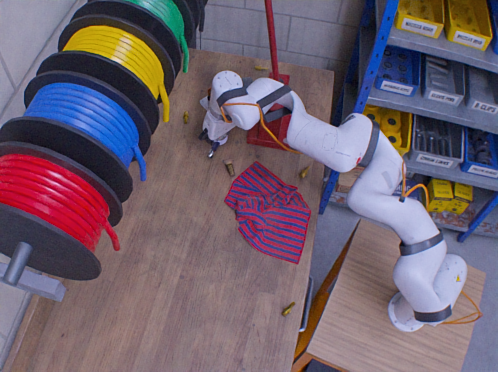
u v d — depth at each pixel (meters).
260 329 1.082
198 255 1.207
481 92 1.488
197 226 1.255
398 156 0.948
